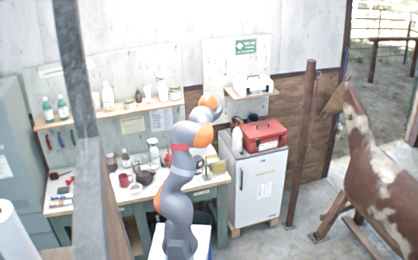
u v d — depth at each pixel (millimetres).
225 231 2901
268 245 3030
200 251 1940
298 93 3153
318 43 2948
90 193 649
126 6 2276
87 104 805
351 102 2636
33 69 2231
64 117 2337
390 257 2713
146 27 2404
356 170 2509
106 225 618
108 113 2436
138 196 2391
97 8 2210
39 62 2242
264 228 3233
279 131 2666
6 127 1915
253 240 3098
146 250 2717
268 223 3271
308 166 3697
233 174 2762
